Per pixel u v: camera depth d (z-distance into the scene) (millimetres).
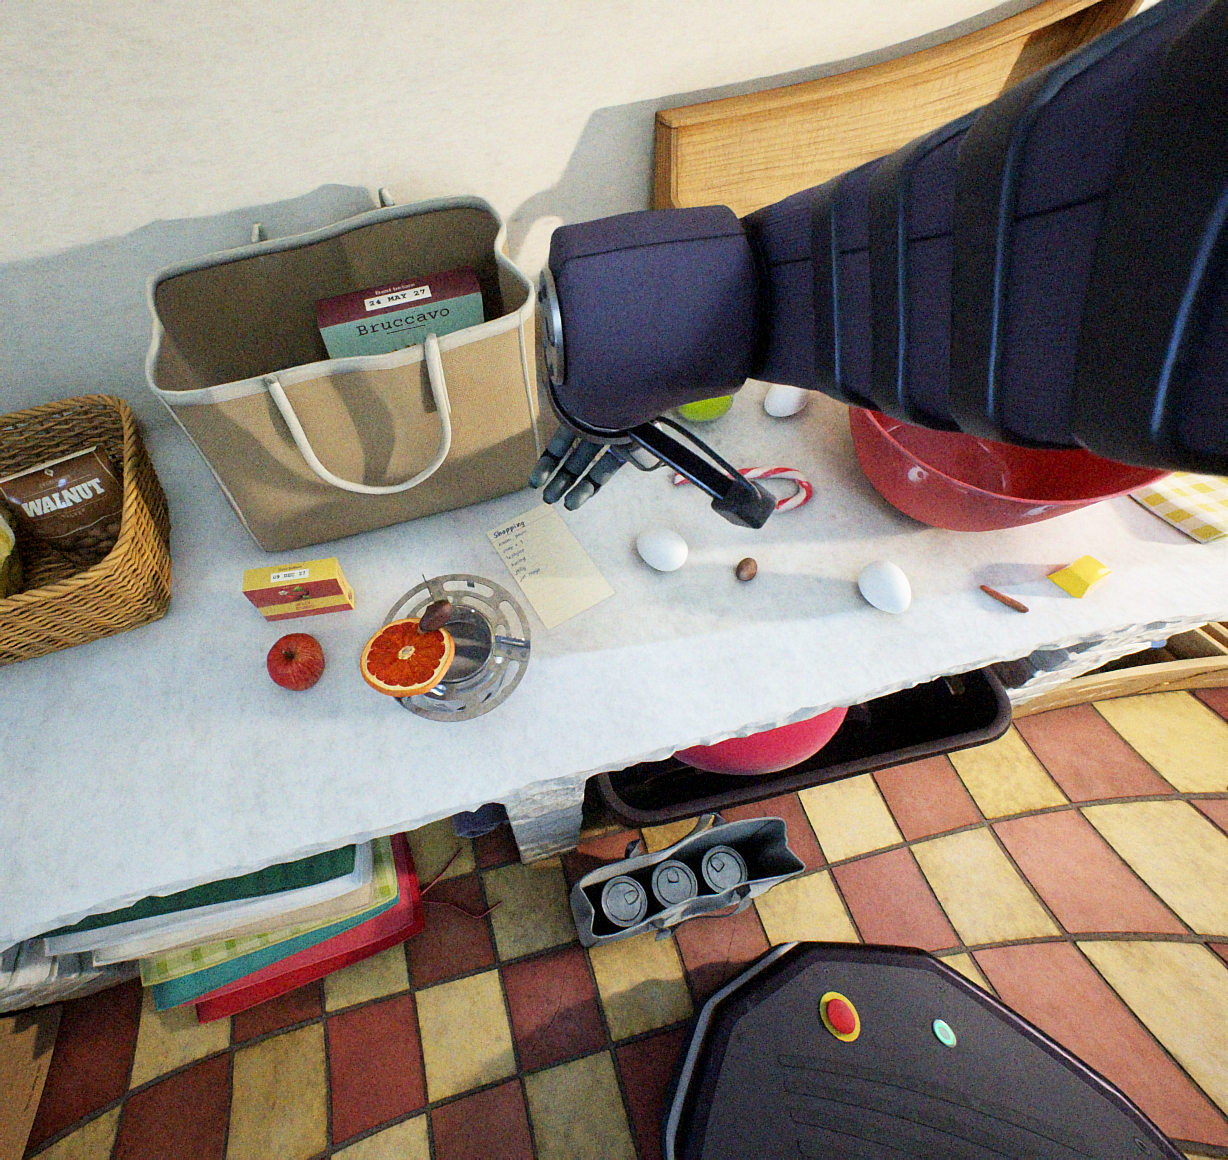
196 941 1100
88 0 573
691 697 706
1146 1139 954
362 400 652
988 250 148
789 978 1008
